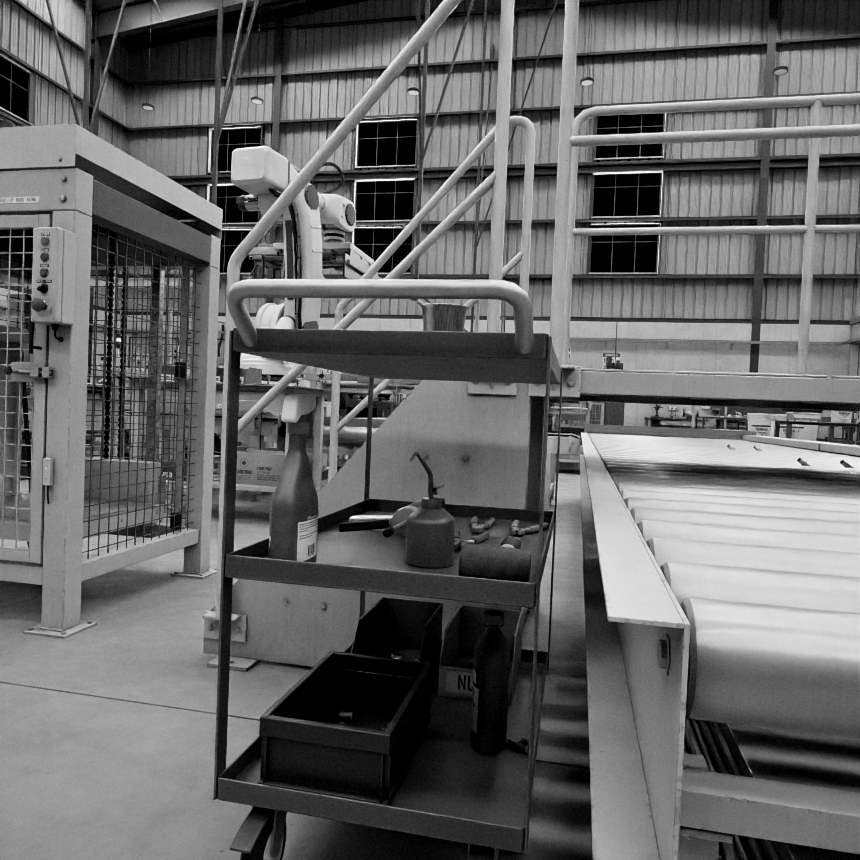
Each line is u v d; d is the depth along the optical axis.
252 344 0.995
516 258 2.620
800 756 1.559
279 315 7.614
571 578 3.184
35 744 1.469
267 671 1.924
